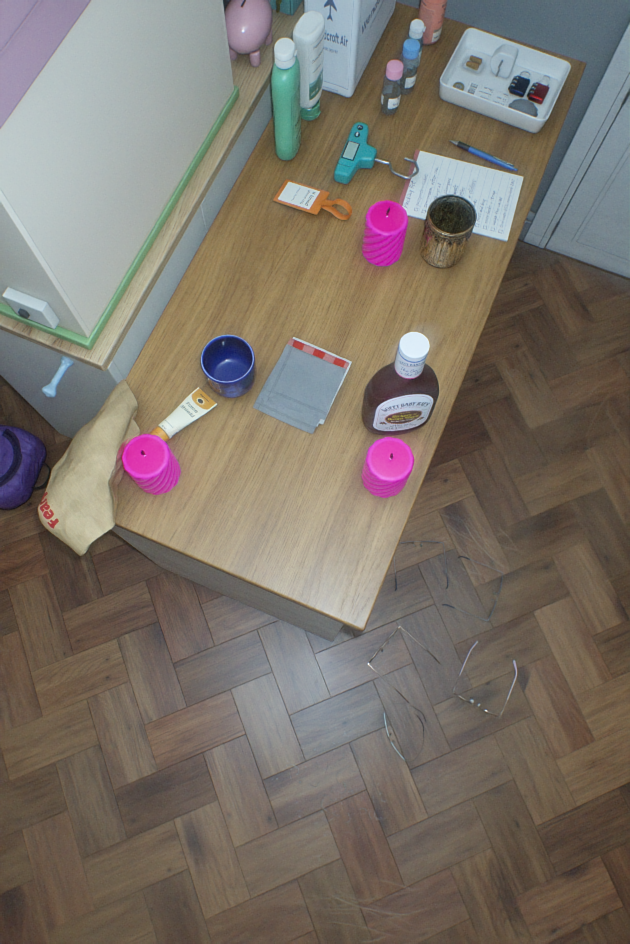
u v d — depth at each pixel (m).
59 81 0.796
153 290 1.183
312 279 1.202
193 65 1.073
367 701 1.695
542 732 1.677
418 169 1.254
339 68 1.267
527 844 1.603
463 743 1.668
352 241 1.226
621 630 1.752
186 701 1.692
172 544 1.060
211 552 1.057
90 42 0.821
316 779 1.642
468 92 1.323
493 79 1.334
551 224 1.986
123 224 1.060
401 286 1.199
